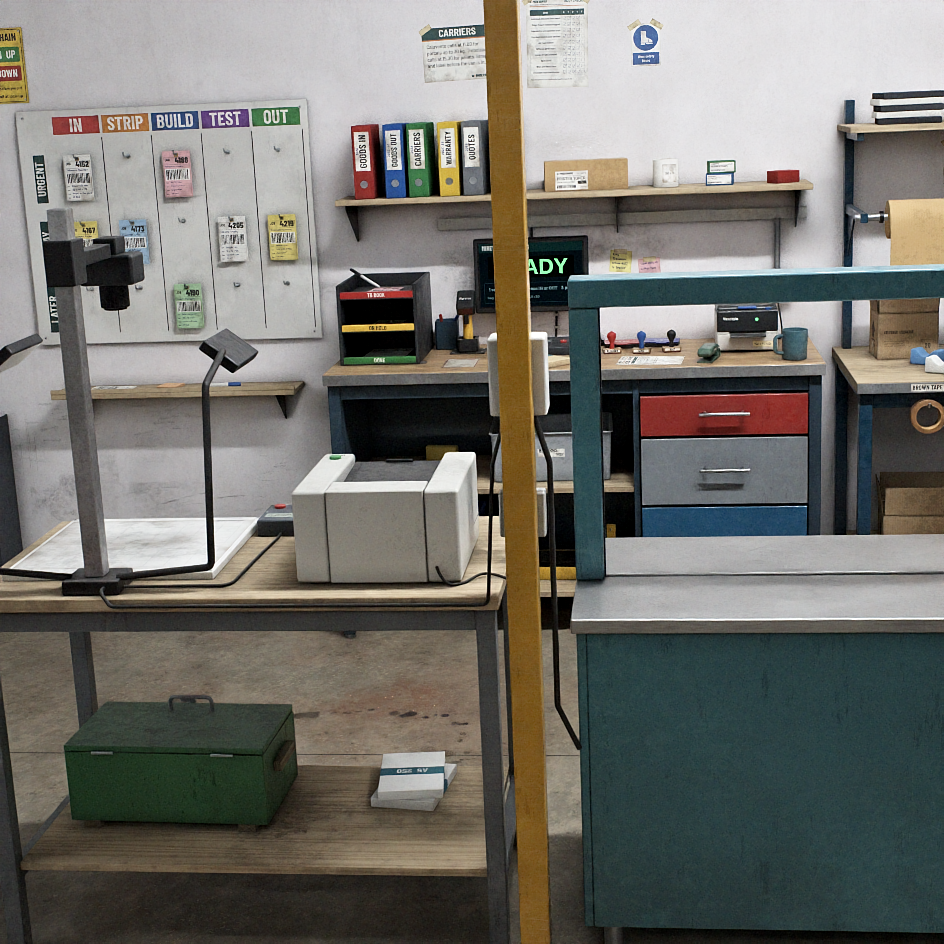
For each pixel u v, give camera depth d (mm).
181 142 5523
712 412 5001
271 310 5631
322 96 5451
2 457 5807
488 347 2937
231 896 3635
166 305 5669
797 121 5297
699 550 3487
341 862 3315
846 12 5198
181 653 5263
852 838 3133
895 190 5316
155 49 5475
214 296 5641
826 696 3068
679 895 3204
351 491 3129
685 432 5026
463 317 5397
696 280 3132
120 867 3353
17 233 5687
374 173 5305
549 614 5492
